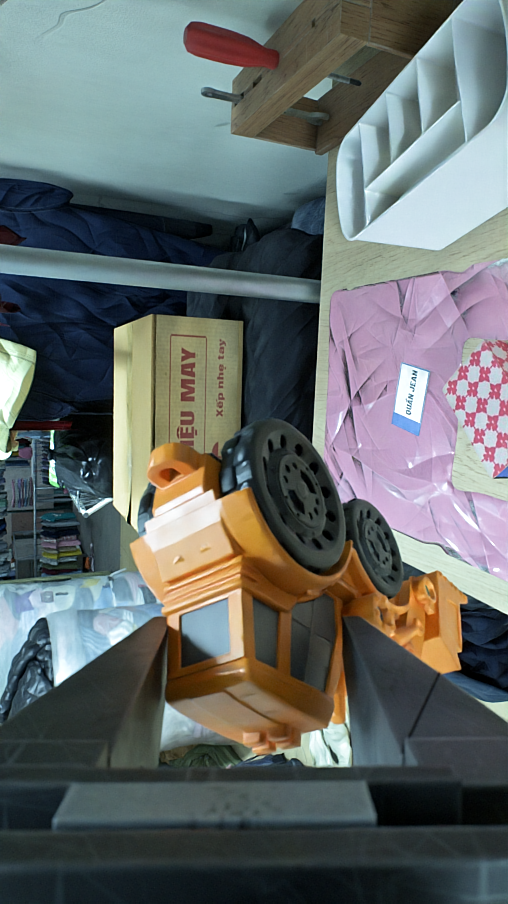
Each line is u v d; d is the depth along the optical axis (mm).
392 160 510
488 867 69
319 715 160
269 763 2664
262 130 778
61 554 7965
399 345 672
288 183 1322
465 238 577
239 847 70
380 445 709
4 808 83
